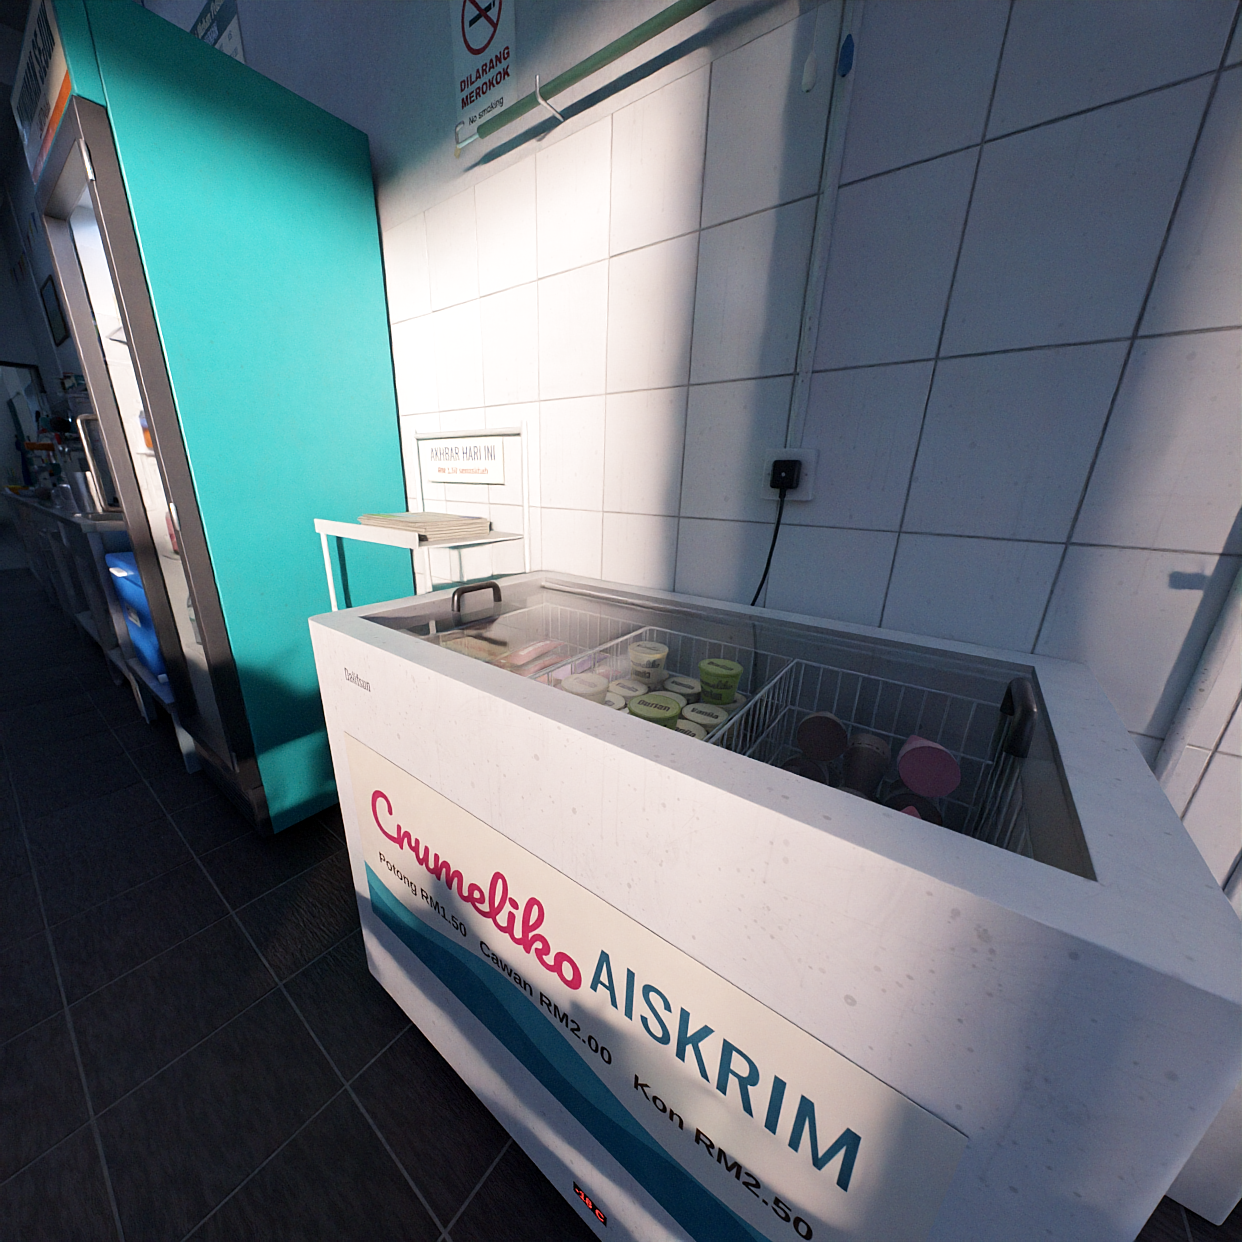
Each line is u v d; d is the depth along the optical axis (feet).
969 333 2.246
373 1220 2.418
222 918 4.041
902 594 2.656
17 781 5.745
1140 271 1.905
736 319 2.843
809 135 2.435
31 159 3.887
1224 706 2.038
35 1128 2.733
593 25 2.945
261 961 3.685
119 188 3.154
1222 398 1.857
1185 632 2.055
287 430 4.175
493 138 3.562
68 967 3.617
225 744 4.973
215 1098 2.877
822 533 2.832
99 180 3.081
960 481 2.392
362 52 4.157
